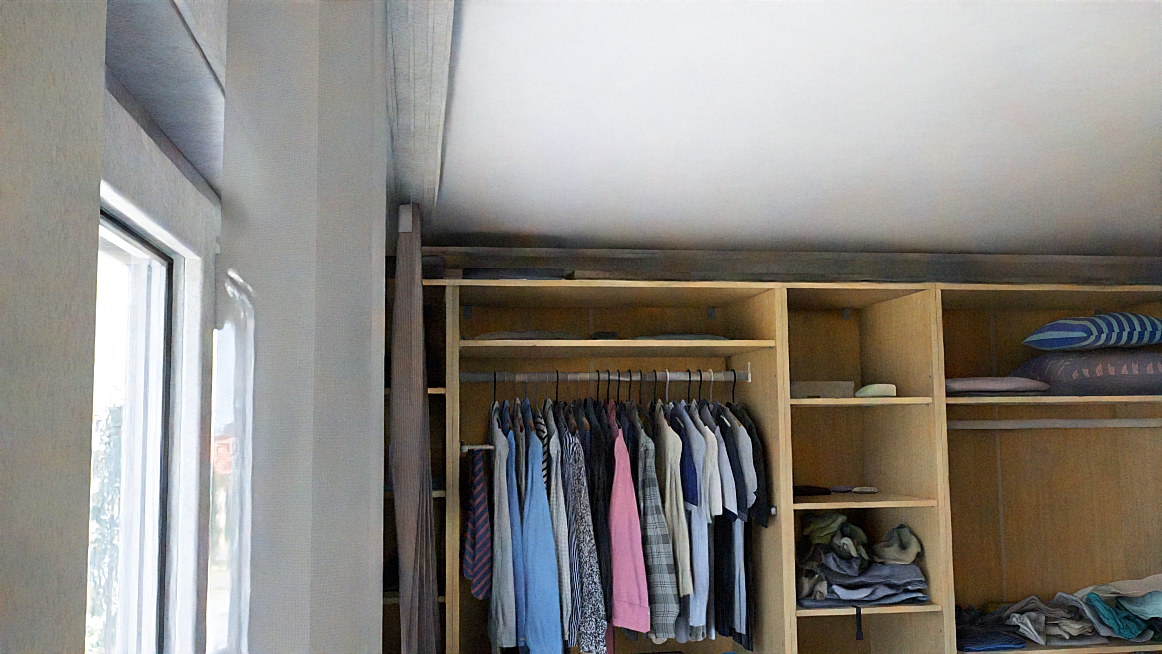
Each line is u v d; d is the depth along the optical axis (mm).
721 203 3067
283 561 274
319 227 260
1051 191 2958
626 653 3763
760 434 3519
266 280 284
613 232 3509
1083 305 4006
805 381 3724
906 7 1632
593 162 2572
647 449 3311
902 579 3411
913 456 3570
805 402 3374
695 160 2564
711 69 1907
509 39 1748
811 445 3939
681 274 3663
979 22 1697
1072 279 4192
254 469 280
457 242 3665
